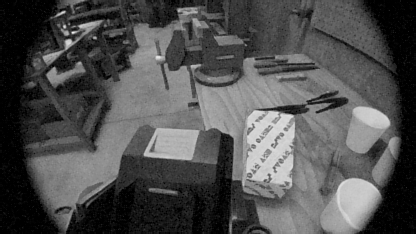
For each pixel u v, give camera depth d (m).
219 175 0.091
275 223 0.283
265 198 0.319
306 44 0.810
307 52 0.814
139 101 2.060
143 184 0.097
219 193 0.089
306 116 0.488
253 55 1.469
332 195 0.312
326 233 0.260
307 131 0.444
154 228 0.088
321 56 0.728
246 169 0.284
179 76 2.495
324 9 0.625
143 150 0.103
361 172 0.337
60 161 1.408
